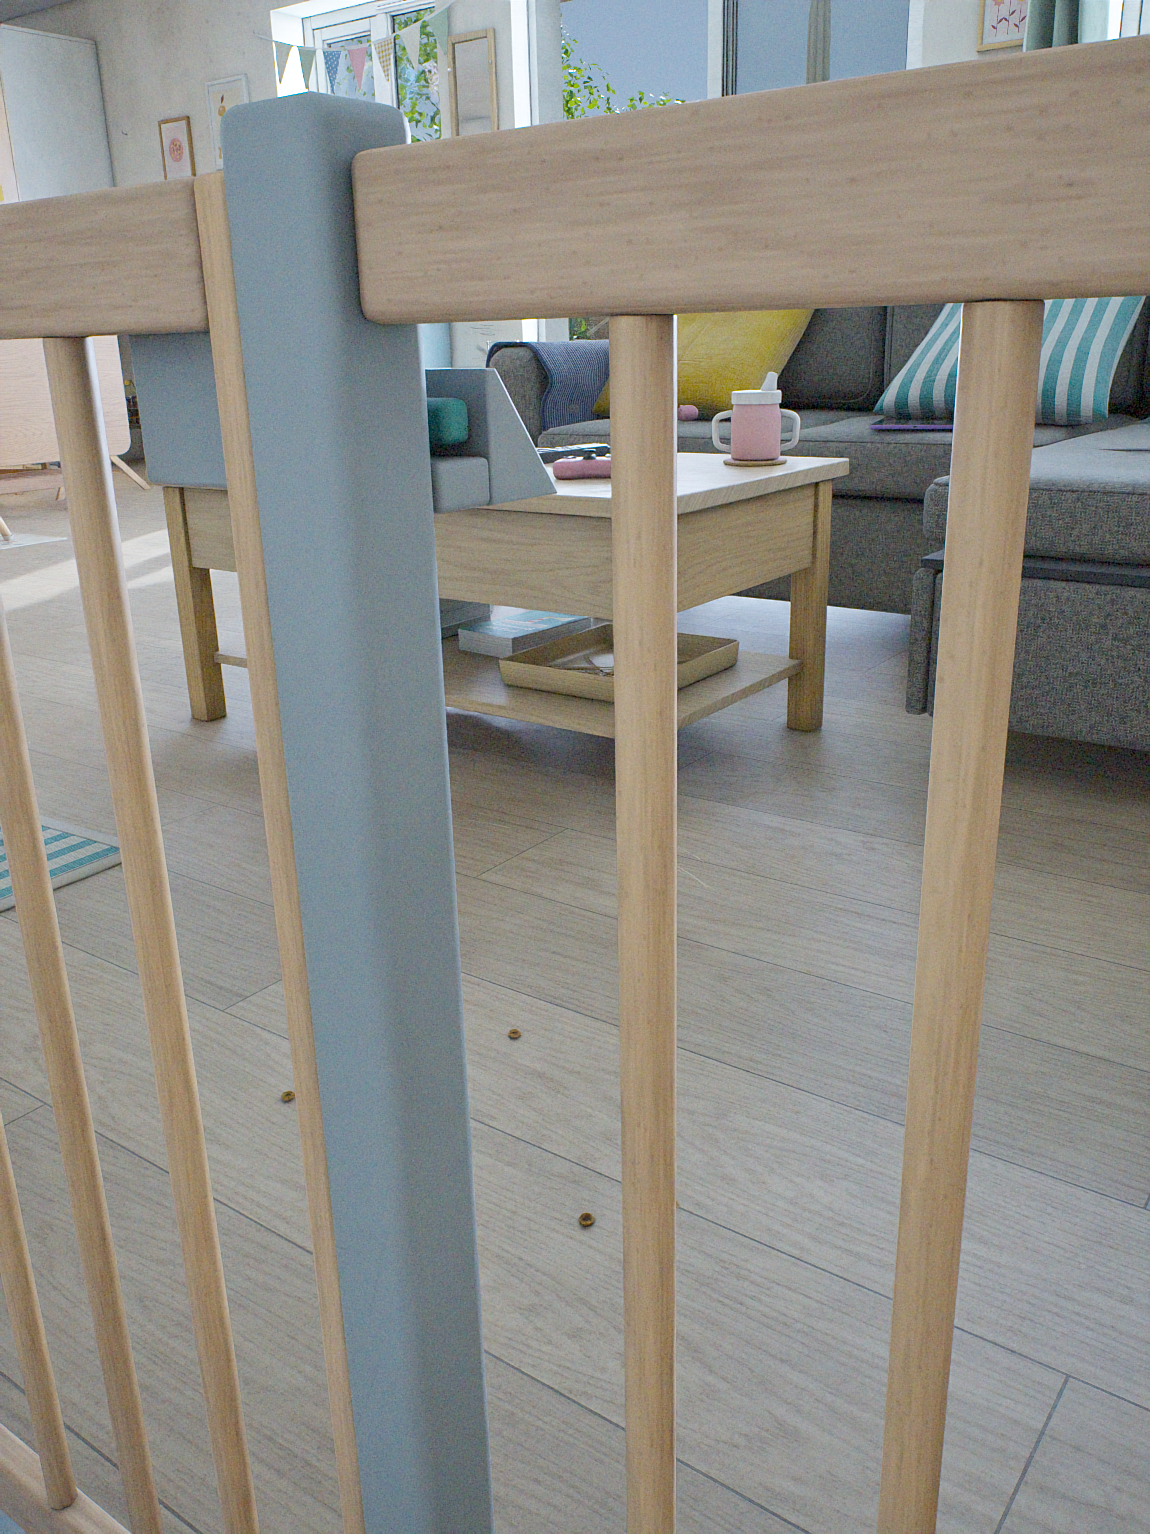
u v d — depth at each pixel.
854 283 0.217
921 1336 0.274
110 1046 1.188
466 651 2.146
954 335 2.536
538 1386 0.789
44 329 0.356
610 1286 0.870
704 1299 0.856
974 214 0.202
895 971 1.285
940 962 0.245
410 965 0.341
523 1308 0.853
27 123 6.576
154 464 0.371
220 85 6.327
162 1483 0.729
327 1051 0.357
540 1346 0.820
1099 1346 0.808
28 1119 1.078
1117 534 1.591
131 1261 0.907
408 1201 0.359
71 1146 0.497
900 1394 0.281
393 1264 0.367
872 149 0.209
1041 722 1.719
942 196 0.204
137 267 0.325
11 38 6.436
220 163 6.476
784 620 2.850
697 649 2.048
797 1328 0.829
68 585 3.521
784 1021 1.198
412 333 0.301
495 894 1.489
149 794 0.407
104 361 5.080
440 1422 0.390
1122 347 2.459
